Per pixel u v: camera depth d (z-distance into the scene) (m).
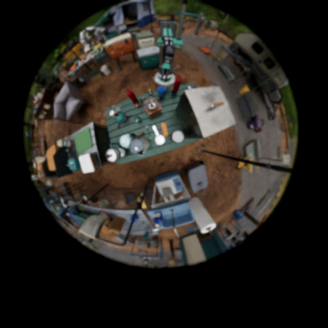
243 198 1.122
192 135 0.474
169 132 0.640
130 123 0.650
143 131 0.642
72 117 1.077
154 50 1.092
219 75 1.527
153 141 0.633
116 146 0.629
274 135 1.320
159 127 0.644
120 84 1.484
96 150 0.526
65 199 0.457
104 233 0.333
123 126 0.652
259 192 1.077
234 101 1.439
